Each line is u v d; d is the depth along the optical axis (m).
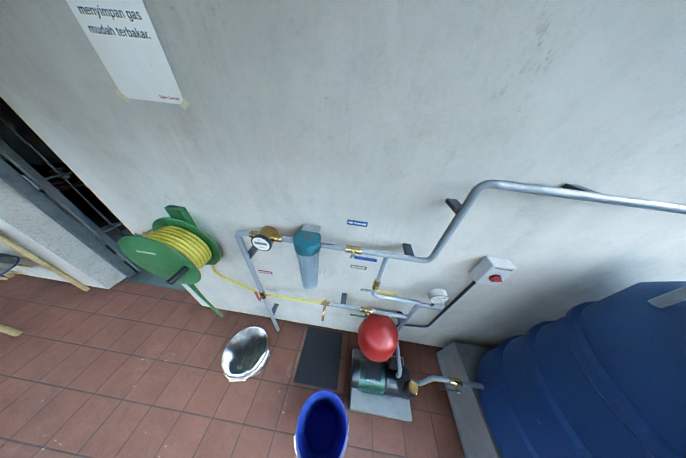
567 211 0.541
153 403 0.987
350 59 0.385
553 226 0.580
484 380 0.917
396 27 0.346
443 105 0.415
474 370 1.028
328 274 0.929
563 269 0.695
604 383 0.495
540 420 0.633
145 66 0.441
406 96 0.413
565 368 0.601
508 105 0.400
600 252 0.622
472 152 0.471
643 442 0.420
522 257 0.683
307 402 0.886
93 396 0.987
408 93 0.409
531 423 0.659
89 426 0.900
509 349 0.878
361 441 0.946
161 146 0.578
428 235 0.673
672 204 0.407
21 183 1.020
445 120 0.433
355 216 0.659
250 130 0.508
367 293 1.001
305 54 0.389
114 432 0.893
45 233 1.146
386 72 0.391
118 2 0.374
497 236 0.635
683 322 0.432
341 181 0.575
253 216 0.728
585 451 0.516
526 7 0.312
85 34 0.416
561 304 0.838
